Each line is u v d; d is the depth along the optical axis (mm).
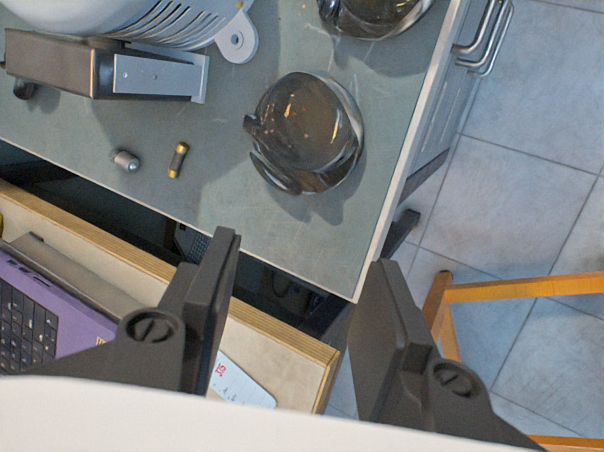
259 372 442
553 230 980
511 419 1119
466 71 705
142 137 410
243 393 454
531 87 935
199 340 87
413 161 531
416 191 1089
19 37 289
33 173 753
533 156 963
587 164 924
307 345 426
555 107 925
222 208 390
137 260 491
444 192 1061
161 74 318
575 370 1027
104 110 423
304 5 317
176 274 107
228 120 366
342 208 341
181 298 98
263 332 429
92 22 260
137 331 78
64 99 443
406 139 310
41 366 73
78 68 273
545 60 914
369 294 119
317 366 410
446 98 598
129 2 252
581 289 859
